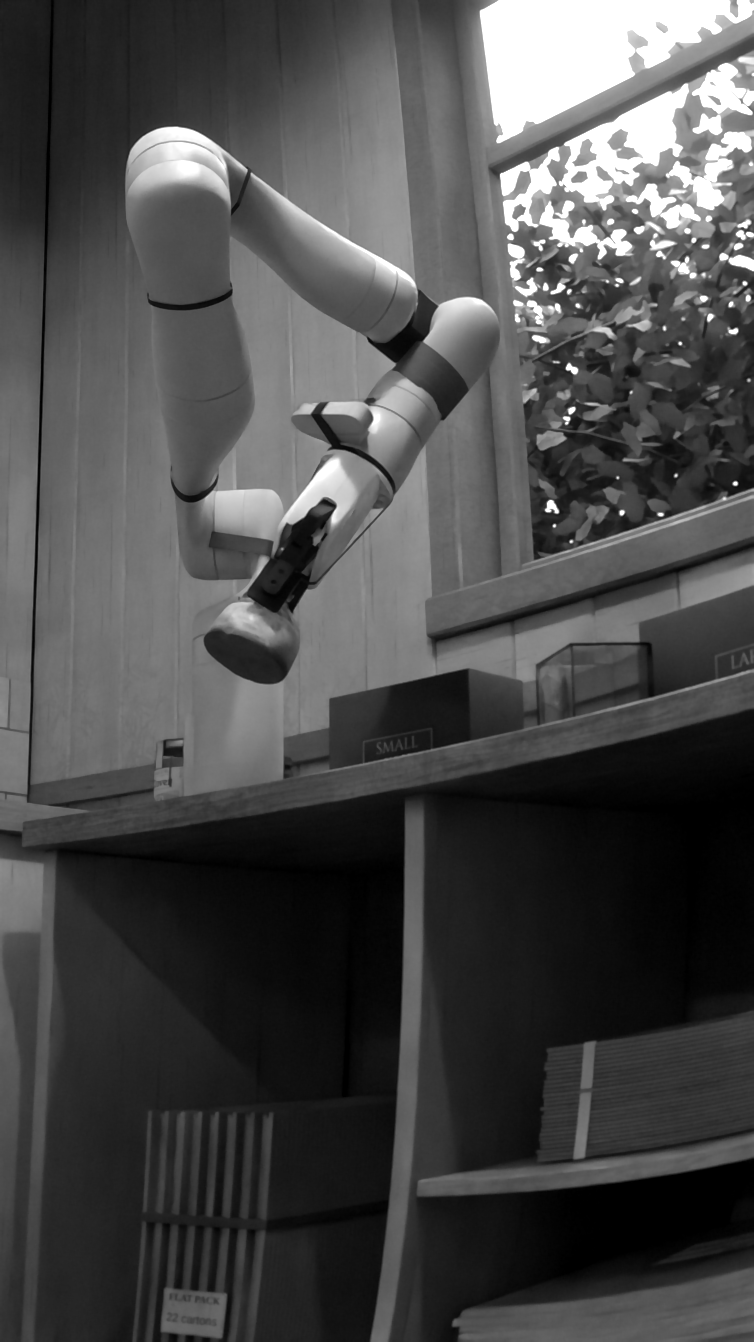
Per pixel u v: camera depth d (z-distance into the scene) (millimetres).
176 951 1778
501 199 2286
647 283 2955
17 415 2805
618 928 1480
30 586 2698
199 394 1594
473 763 1306
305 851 1743
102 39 3026
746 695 1115
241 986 1813
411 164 2299
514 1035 1343
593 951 1446
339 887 1956
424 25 2374
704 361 3055
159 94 2837
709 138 3304
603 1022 1423
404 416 1532
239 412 1618
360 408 1488
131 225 1501
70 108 3043
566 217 3512
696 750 1250
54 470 2758
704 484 3084
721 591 1695
